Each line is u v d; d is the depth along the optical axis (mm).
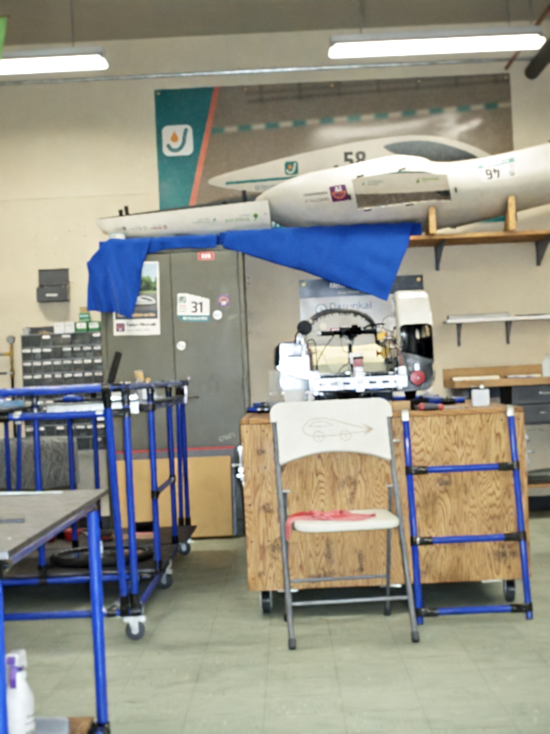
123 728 3707
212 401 8291
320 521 4711
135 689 4177
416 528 5108
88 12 8150
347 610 5408
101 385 4651
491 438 5275
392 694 3958
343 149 8814
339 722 3667
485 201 8207
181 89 8826
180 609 5615
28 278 8829
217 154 8818
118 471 8168
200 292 8298
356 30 8832
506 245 8812
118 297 8247
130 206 8830
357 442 5072
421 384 6019
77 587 6360
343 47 7561
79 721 3027
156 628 5204
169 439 6655
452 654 4476
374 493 5275
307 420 5105
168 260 8304
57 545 6811
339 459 5278
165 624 5281
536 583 5855
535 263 8809
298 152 8812
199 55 8837
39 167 8836
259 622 5232
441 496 5274
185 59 8838
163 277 8303
